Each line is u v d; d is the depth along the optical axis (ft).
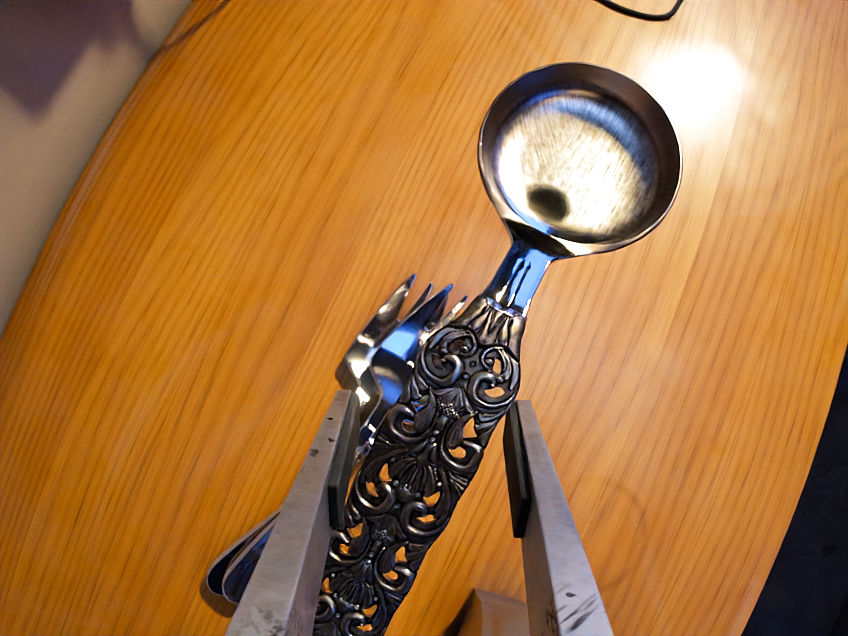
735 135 1.337
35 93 1.137
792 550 2.089
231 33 1.455
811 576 2.070
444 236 1.322
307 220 1.345
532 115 0.539
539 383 1.255
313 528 0.311
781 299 1.260
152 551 1.225
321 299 1.310
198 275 1.335
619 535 1.188
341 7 1.451
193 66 1.442
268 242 1.340
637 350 1.257
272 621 0.247
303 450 1.253
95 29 1.217
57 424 1.288
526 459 0.382
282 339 1.298
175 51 1.456
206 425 1.272
